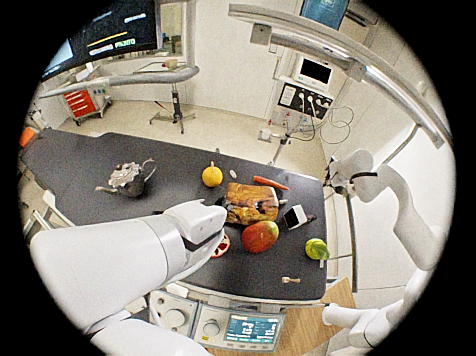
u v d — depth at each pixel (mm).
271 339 361
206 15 1178
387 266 646
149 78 389
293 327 445
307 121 878
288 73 1703
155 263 99
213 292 447
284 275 460
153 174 626
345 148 1616
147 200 554
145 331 50
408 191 224
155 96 2368
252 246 425
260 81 1902
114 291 59
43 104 1230
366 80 213
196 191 609
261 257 493
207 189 622
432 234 135
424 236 148
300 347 376
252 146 2079
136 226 109
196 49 1610
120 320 56
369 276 772
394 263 596
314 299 411
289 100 728
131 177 464
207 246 217
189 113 2374
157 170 641
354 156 328
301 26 112
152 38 318
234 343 348
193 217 165
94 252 61
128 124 2081
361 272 876
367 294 696
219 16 1186
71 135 701
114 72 1901
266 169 726
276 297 415
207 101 2351
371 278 742
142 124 2105
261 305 445
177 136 2018
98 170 588
